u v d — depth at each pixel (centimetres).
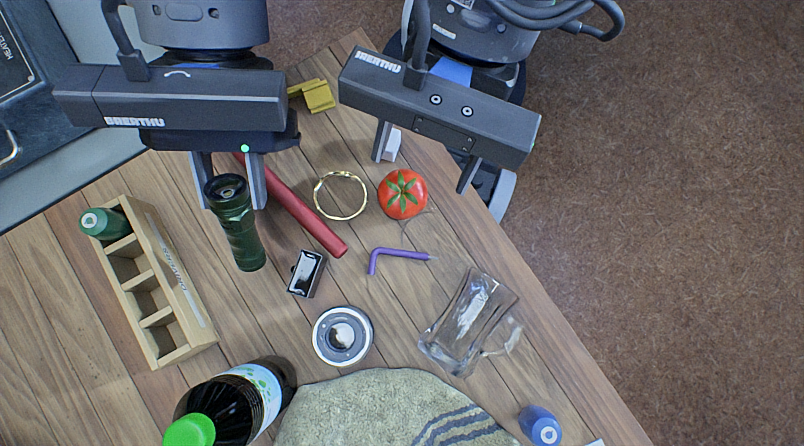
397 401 46.6
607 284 140.5
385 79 26.6
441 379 49.6
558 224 143.7
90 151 58.0
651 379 135.8
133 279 45.6
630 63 153.0
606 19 155.7
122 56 24.0
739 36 154.7
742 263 141.7
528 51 30.4
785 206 144.7
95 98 24.7
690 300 139.7
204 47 29.0
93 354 49.9
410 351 50.1
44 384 49.4
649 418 133.9
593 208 144.6
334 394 44.9
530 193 145.4
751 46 154.1
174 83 25.6
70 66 25.6
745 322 138.6
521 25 25.2
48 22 57.1
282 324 50.5
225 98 25.4
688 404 134.6
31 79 47.2
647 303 139.6
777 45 154.1
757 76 152.2
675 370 136.2
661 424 133.6
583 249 142.3
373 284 51.3
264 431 48.6
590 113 149.9
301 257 48.4
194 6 27.6
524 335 50.4
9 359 49.8
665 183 146.0
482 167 125.9
